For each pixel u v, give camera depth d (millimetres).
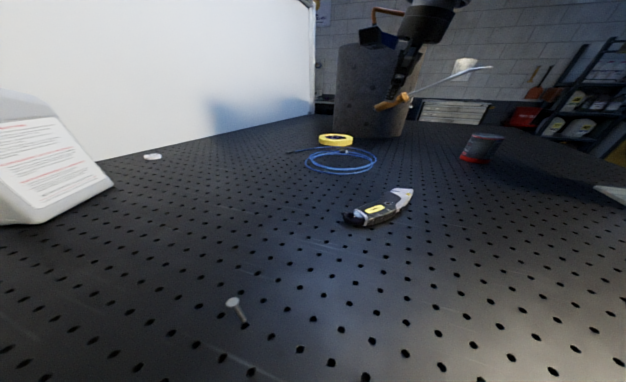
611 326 176
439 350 156
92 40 447
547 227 305
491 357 153
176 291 195
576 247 266
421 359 151
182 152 595
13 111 255
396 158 594
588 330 172
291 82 1206
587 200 386
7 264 219
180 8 583
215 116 790
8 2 348
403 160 578
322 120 1254
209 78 724
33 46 382
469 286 209
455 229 294
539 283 214
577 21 2197
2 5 344
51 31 396
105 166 480
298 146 687
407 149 688
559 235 288
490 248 260
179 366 143
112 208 321
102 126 501
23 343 154
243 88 880
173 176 438
